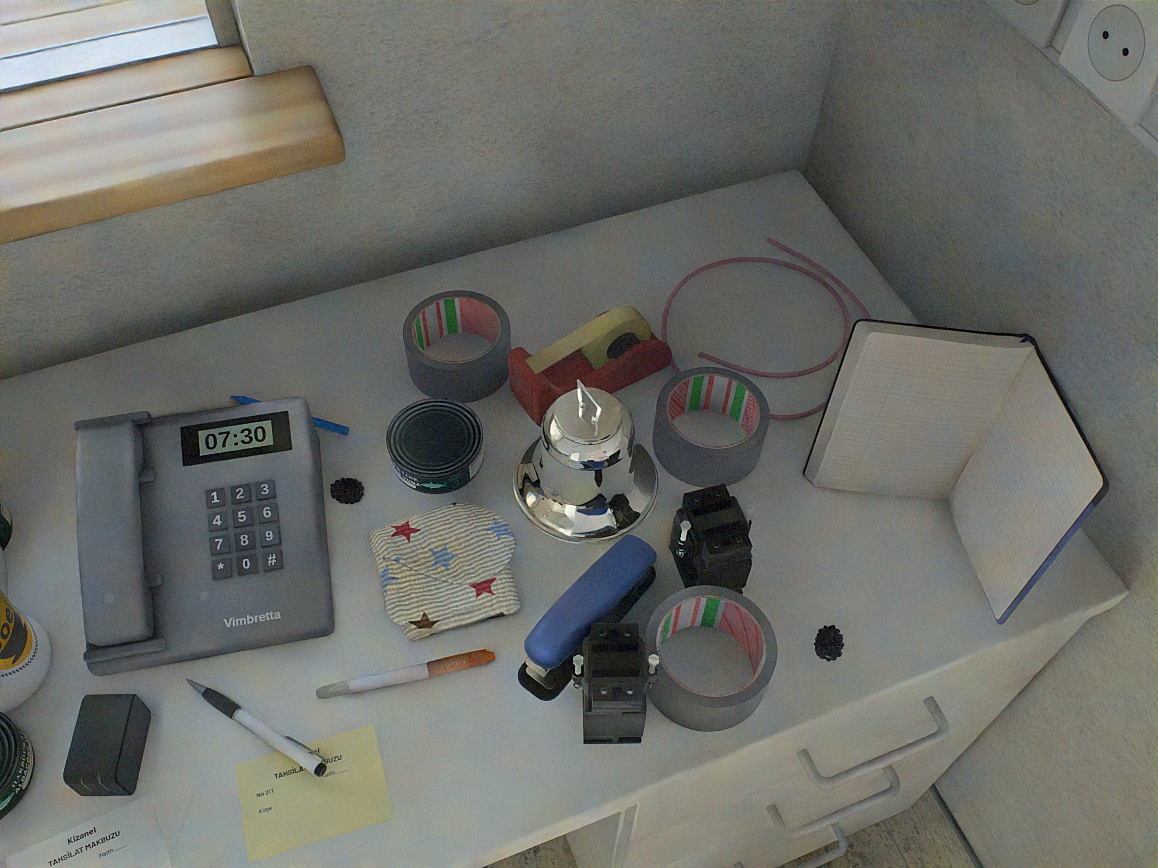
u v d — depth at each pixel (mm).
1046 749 1124
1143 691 948
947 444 845
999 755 1221
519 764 771
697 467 896
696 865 1124
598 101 1044
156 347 1005
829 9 1065
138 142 821
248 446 858
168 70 878
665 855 1018
